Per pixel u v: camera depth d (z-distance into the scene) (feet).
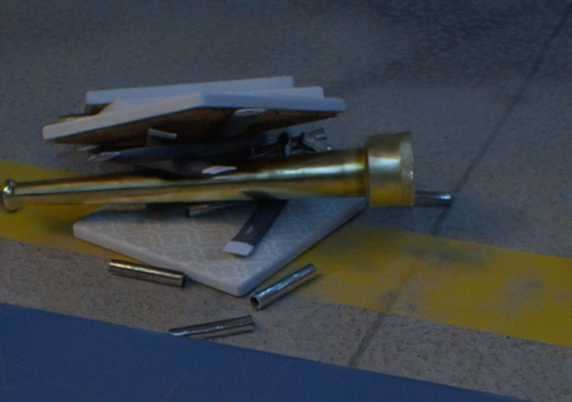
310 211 2.559
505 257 2.472
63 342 1.318
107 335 1.325
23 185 2.518
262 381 1.264
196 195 2.499
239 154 2.699
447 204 2.605
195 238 2.502
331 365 1.283
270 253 2.457
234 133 2.414
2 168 2.762
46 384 1.270
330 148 2.669
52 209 2.640
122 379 1.273
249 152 2.705
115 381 1.271
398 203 2.484
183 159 2.406
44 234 2.575
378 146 2.455
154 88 2.588
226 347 1.307
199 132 2.546
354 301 2.384
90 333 1.328
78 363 1.293
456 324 2.325
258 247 2.473
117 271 2.458
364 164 2.464
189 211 2.541
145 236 2.511
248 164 2.488
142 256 2.483
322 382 1.261
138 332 1.327
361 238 2.533
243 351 1.300
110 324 1.342
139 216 2.563
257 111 2.273
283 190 2.485
